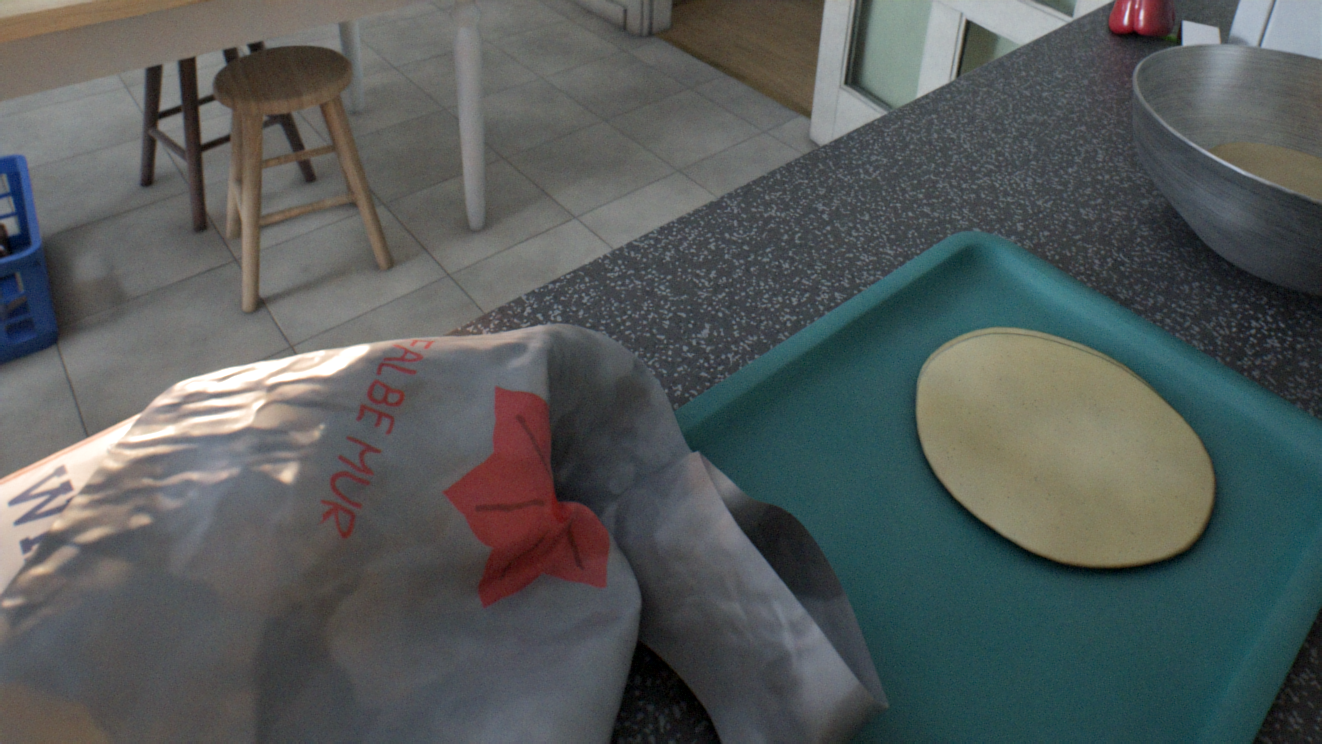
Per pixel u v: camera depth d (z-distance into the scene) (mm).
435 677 311
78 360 1649
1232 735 356
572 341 439
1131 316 580
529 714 289
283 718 287
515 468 360
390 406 365
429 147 2384
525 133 2480
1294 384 558
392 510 335
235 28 1550
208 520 301
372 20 3104
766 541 398
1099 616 412
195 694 268
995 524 446
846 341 555
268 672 285
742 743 334
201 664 272
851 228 678
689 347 555
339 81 1778
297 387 355
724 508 375
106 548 288
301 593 300
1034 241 678
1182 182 630
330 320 1781
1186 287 639
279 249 1968
